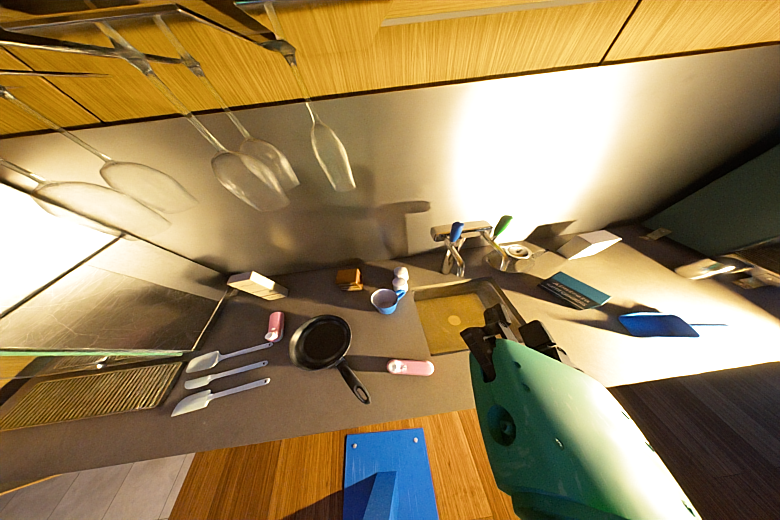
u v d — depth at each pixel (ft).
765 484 2.574
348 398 1.565
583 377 0.470
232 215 1.632
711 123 1.463
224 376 1.775
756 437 2.883
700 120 1.427
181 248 1.924
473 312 2.707
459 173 1.561
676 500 0.278
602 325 1.811
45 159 1.083
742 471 2.668
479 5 0.719
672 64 1.084
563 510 0.244
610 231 2.760
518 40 0.932
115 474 3.204
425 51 0.922
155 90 0.916
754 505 2.466
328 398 1.577
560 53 0.997
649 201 2.319
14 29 0.288
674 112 1.343
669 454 2.837
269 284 2.126
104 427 1.567
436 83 1.038
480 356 0.486
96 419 1.613
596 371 1.551
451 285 2.458
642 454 0.326
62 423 1.614
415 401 1.512
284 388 1.659
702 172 1.967
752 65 1.144
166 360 1.936
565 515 0.240
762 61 1.132
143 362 1.942
